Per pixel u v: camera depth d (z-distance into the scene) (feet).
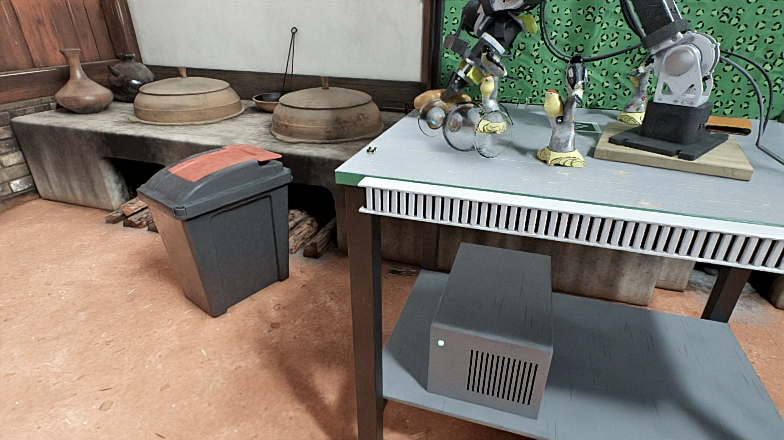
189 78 7.219
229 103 7.196
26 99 7.352
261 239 4.998
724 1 2.943
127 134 6.382
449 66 3.622
